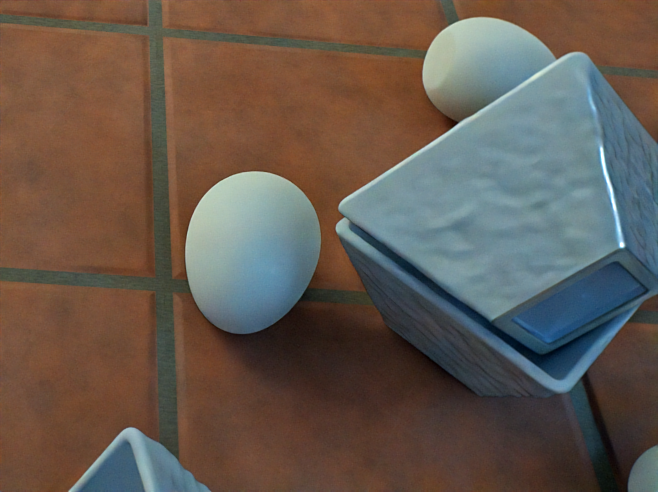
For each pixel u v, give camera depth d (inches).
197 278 15.09
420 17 21.65
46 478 13.91
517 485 14.59
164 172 17.91
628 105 20.45
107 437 14.41
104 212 17.16
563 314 13.84
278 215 14.98
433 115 19.64
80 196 17.33
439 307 13.99
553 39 21.64
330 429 14.87
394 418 15.11
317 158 18.54
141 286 16.22
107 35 20.19
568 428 15.31
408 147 18.98
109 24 20.42
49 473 13.97
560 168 12.86
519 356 13.50
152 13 20.80
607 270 13.18
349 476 14.41
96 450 14.26
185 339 15.64
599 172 12.67
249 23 20.91
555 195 12.88
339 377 15.48
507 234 13.12
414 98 19.91
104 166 17.85
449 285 13.42
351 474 14.43
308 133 18.94
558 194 12.87
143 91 19.23
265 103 19.36
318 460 14.52
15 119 18.38
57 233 16.75
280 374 15.41
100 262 16.45
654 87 20.92
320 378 15.44
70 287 16.06
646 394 15.87
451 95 18.56
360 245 14.51
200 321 15.89
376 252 14.43
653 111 20.41
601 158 12.67
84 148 18.09
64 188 17.42
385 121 19.38
